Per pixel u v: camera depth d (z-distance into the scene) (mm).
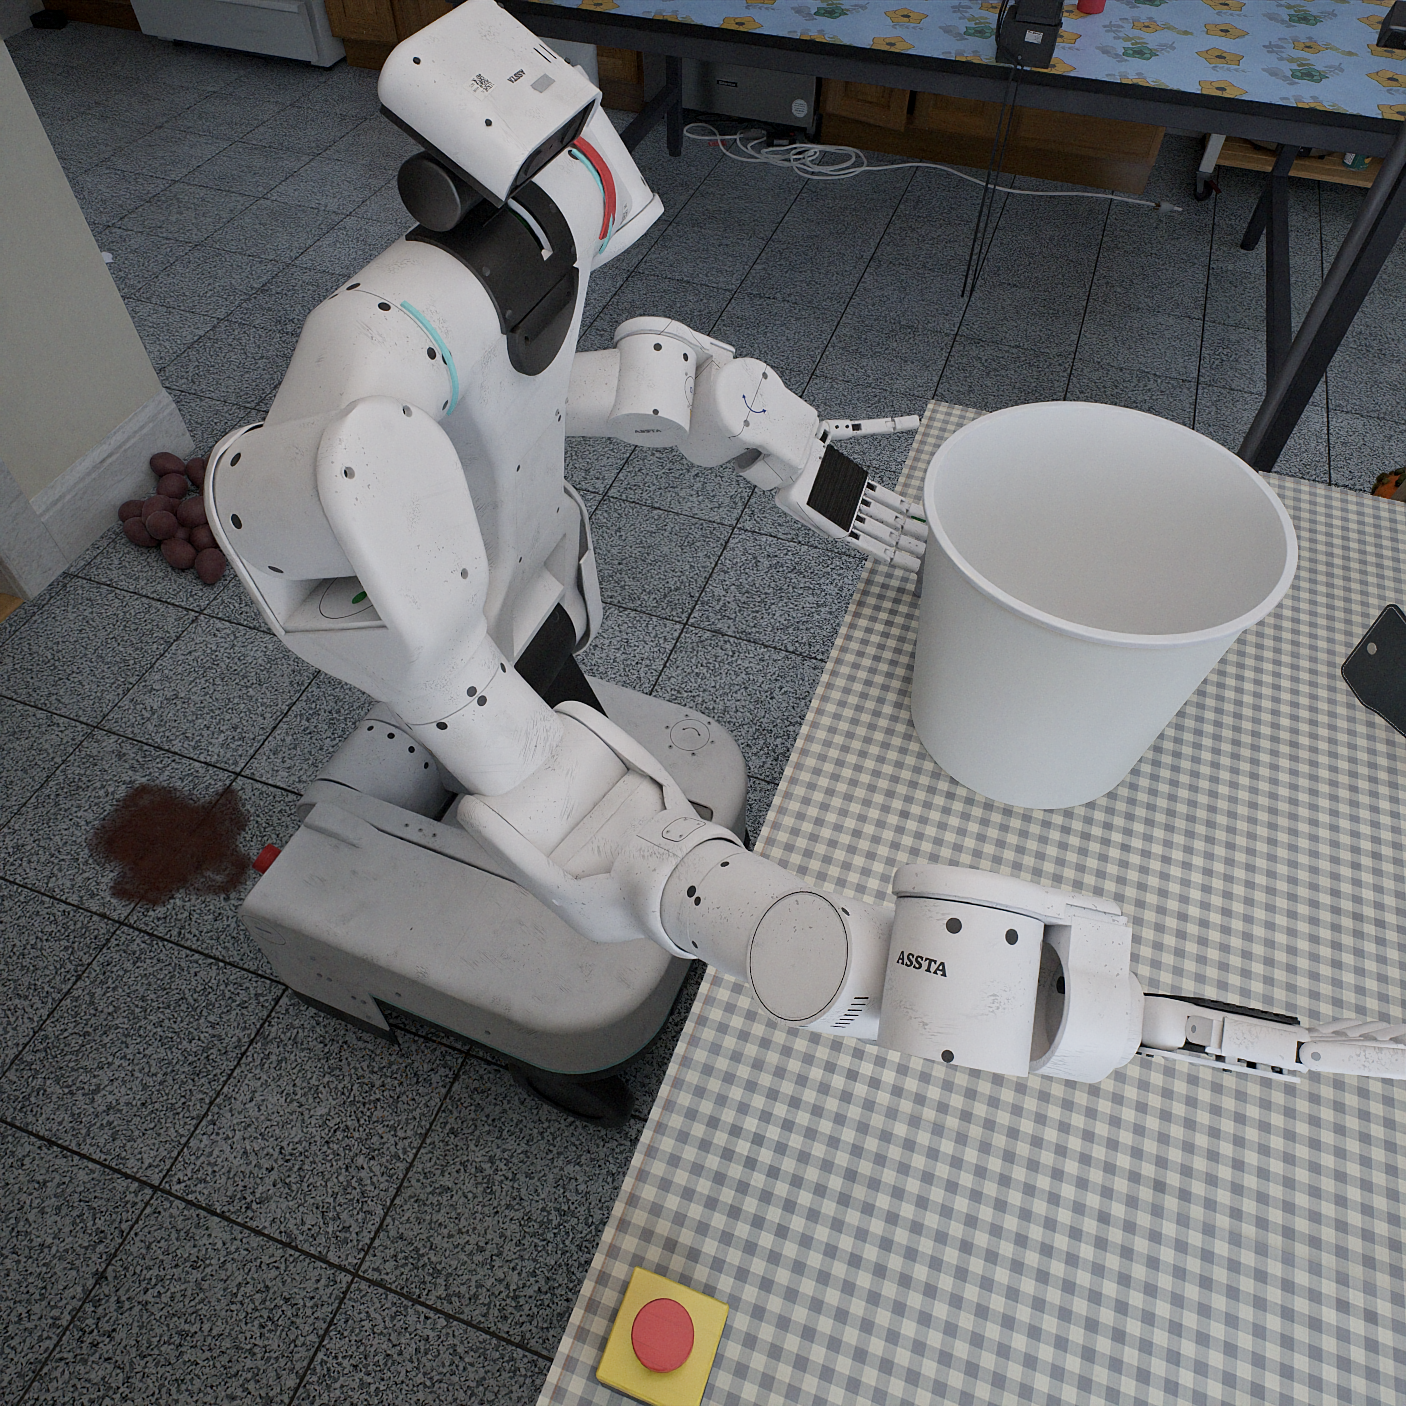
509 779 741
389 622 631
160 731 1936
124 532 2216
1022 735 903
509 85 640
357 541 603
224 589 2171
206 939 1673
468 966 1246
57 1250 1388
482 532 899
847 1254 754
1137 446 952
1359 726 1067
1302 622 1159
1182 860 965
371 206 3230
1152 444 944
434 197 670
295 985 1486
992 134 3277
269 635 2091
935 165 3435
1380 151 1791
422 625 639
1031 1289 741
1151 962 900
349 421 595
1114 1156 799
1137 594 1031
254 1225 1409
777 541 2282
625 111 3693
